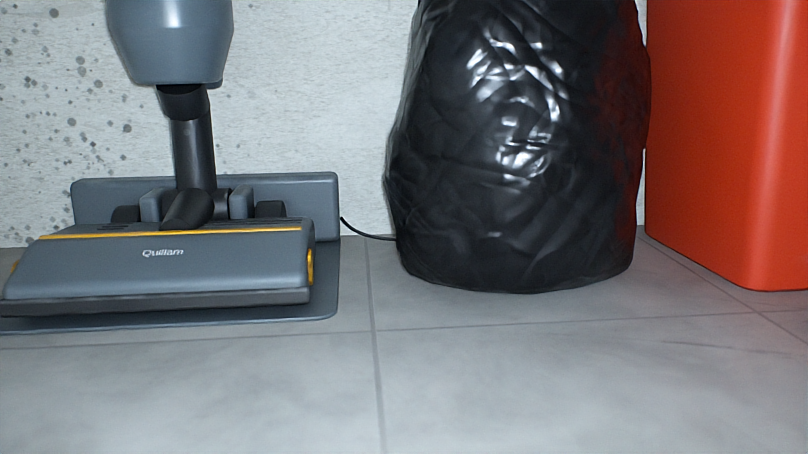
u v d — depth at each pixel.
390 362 0.482
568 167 0.542
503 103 0.531
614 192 0.562
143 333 0.538
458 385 0.448
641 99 0.594
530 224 0.558
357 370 0.471
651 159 0.770
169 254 0.577
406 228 0.610
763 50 0.557
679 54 0.688
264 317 0.559
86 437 0.392
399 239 0.630
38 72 0.744
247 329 0.544
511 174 0.537
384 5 0.761
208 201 0.681
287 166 0.797
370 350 0.502
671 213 0.735
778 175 0.575
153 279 0.551
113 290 0.547
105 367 0.480
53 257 0.570
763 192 0.583
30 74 0.744
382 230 0.828
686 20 0.669
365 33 0.767
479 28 0.528
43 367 0.481
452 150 0.561
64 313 0.545
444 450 0.375
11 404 0.430
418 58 0.577
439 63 0.542
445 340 0.518
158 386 0.451
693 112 0.672
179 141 0.679
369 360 0.486
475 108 0.539
